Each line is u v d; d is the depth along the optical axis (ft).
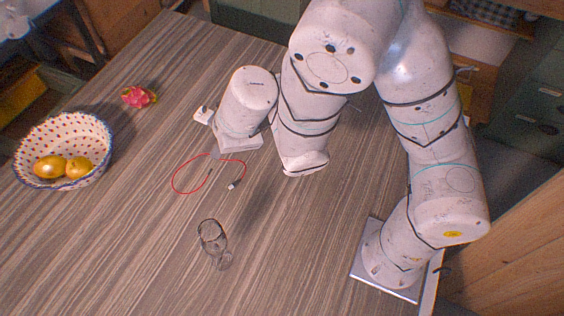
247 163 3.671
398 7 1.232
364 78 1.209
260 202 3.440
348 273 3.105
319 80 1.337
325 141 2.164
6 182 3.466
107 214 3.324
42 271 3.029
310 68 1.296
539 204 2.953
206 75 4.320
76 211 3.330
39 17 4.623
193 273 3.062
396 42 1.431
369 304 2.973
